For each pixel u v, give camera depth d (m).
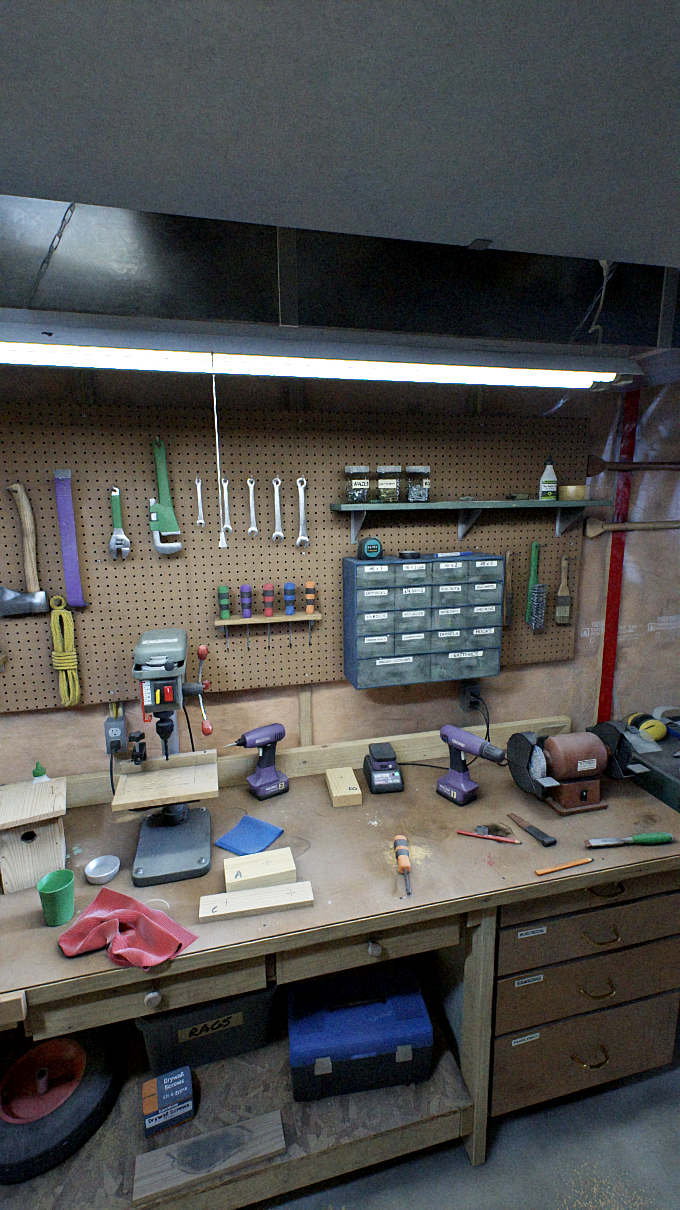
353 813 1.623
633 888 1.493
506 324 1.220
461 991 1.659
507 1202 1.438
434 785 1.775
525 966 1.450
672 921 1.554
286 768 1.826
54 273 0.996
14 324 0.789
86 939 1.133
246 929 1.193
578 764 1.587
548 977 1.478
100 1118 1.414
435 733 1.958
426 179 0.607
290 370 0.958
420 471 1.651
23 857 1.313
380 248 1.125
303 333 0.905
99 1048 1.532
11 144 0.544
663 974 1.586
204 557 1.650
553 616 1.992
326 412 1.657
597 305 1.264
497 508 1.856
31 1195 1.294
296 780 1.816
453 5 0.397
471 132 0.530
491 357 0.962
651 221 0.712
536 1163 1.520
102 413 1.510
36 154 0.560
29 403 1.463
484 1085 1.466
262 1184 1.350
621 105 0.499
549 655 2.020
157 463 1.518
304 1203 1.440
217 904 1.242
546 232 0.736
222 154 0.560
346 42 0.426
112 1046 1.543
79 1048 1.550
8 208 0.962
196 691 1.414
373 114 0.503
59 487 1.455
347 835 1.518
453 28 0.416
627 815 1.600
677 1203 1.436
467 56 0.442
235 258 1.063
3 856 1.293
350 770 1.802
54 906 1.195
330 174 0.596
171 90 0.473
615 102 0.495
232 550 1.666
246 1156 1.344
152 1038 1.497
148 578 1.621
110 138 0.535
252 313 1.089
